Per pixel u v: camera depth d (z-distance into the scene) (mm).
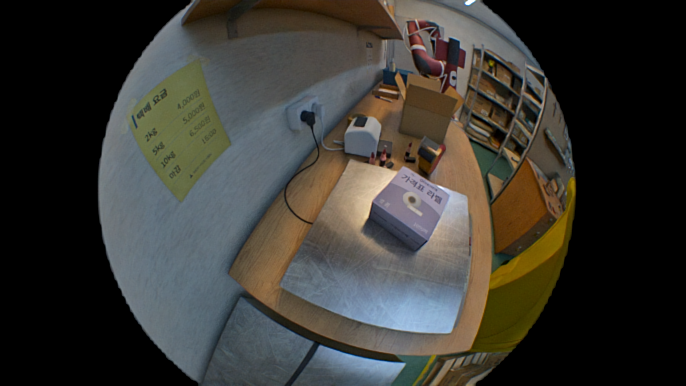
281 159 486
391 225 283
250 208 412
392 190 295
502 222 979
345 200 358
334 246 293
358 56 731
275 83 336
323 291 239
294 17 234
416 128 628
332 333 245
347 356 259
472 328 170
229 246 354
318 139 671
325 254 284
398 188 297
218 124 240
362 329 248
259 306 394
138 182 93
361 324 256
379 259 271
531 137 506
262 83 298
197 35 73
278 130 427
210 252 288
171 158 159
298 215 443
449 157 576
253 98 297
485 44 747
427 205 269
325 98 600
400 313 201
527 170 632
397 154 587
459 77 1721
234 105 258
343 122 757
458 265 236
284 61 320
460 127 774
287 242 392
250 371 174
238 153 321
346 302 225
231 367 158
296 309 283
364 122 522
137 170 87
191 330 157
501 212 1042
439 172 521
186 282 201
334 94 657
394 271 253
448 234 284
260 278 328
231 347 230
